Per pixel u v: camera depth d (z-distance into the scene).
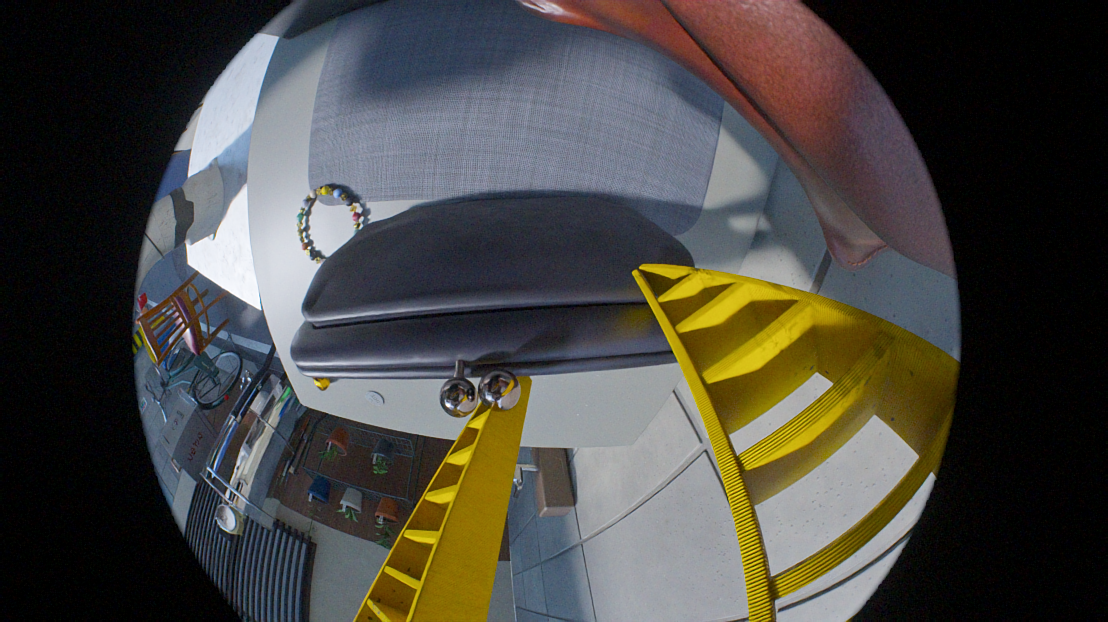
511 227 0.101
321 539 0.788
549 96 0.115
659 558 0.223
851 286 0.088
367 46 0.064
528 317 0.077
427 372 0.073
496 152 0.133
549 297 0.080
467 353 0.071
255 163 0.080
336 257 0.087
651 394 0.281
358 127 0.102
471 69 0.097
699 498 0.206
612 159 0.142
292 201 0.116
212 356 1.015
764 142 0.127
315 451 1.227
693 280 0.050
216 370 0.775
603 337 0.074
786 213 0.144
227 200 0.159
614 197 0.157
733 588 0.111
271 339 1.104
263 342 1.100
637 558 0.261
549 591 0.520
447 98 0.107
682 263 0.089
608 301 0.083
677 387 0.292
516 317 0.077
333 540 0.830
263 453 0.537
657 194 0.157
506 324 0.075
